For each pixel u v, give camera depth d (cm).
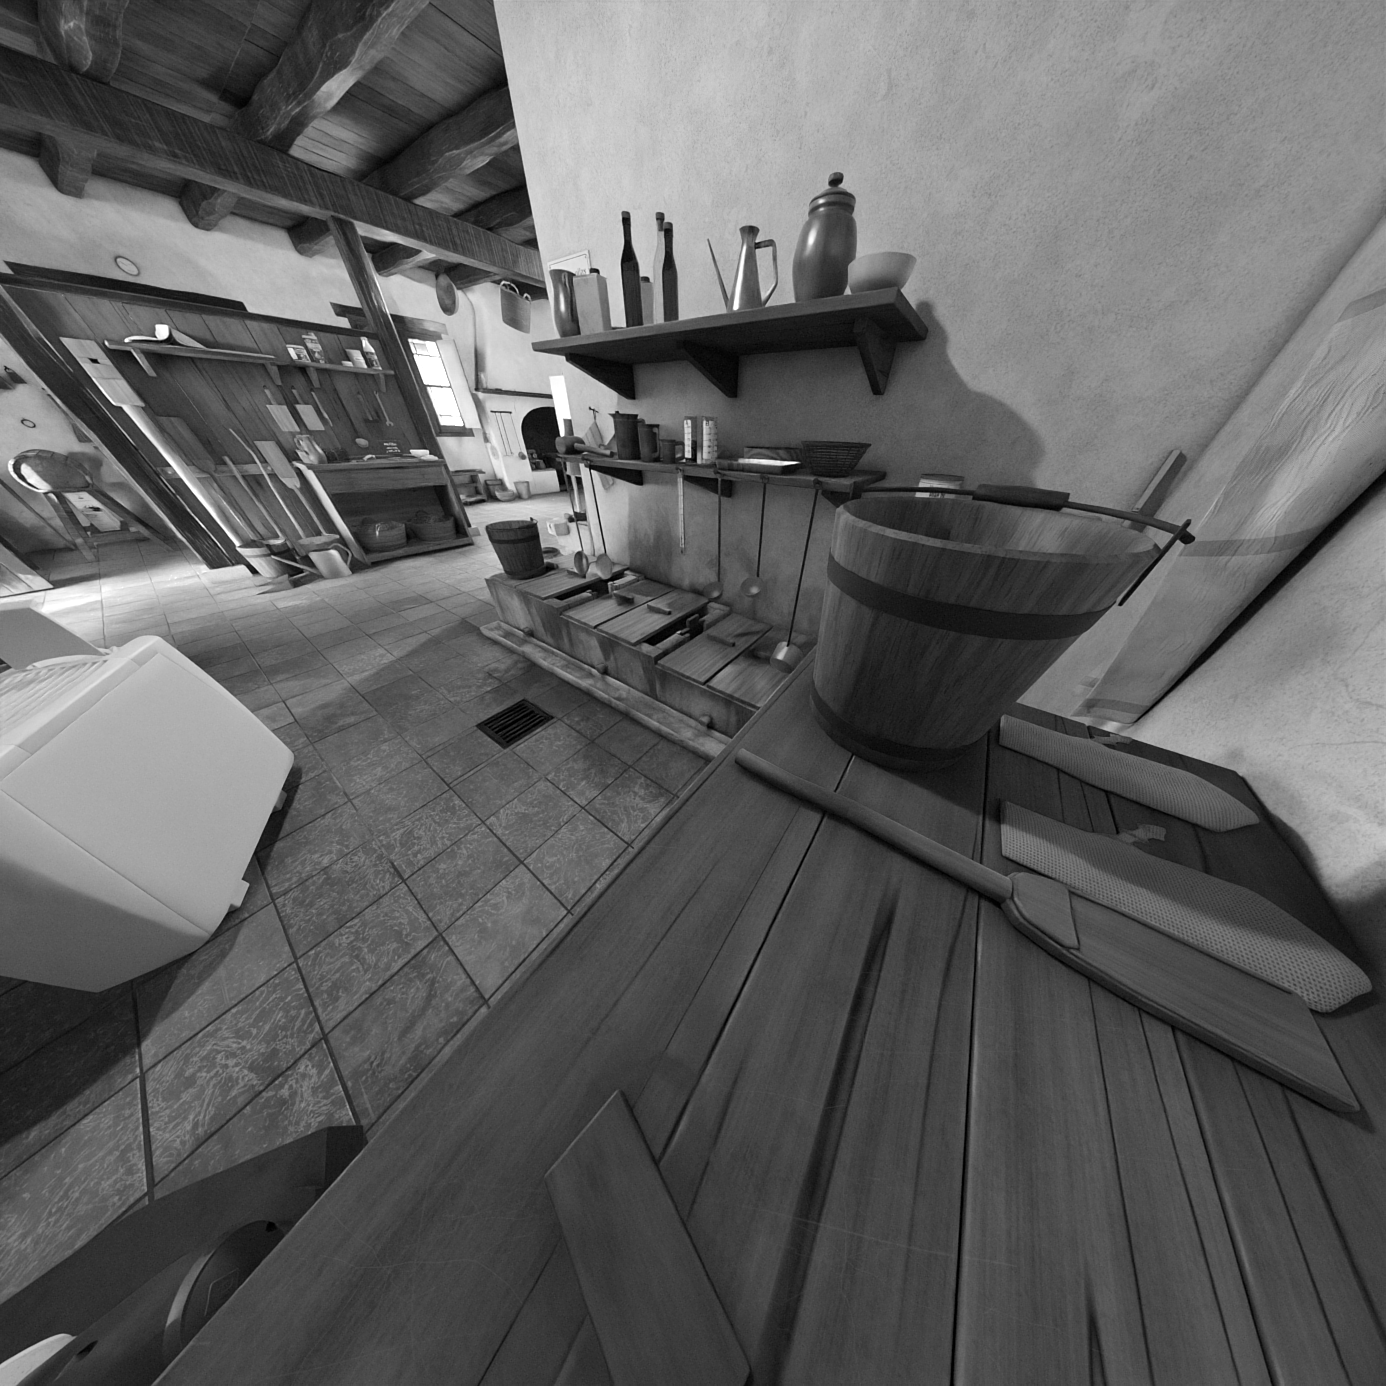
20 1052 76.7
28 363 209.6
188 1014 82.1
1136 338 86.4
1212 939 30.3
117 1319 38.4
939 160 89.8
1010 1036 25.8
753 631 184.6
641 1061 24.3
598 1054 24.6
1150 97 72.0
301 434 302.0
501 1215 19.5
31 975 70.0
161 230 338.4
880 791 43.1
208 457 268.6
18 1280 56.6
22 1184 63.6
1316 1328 17.5
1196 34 67.0
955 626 31.0
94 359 224.3
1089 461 100.3
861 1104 23.0
